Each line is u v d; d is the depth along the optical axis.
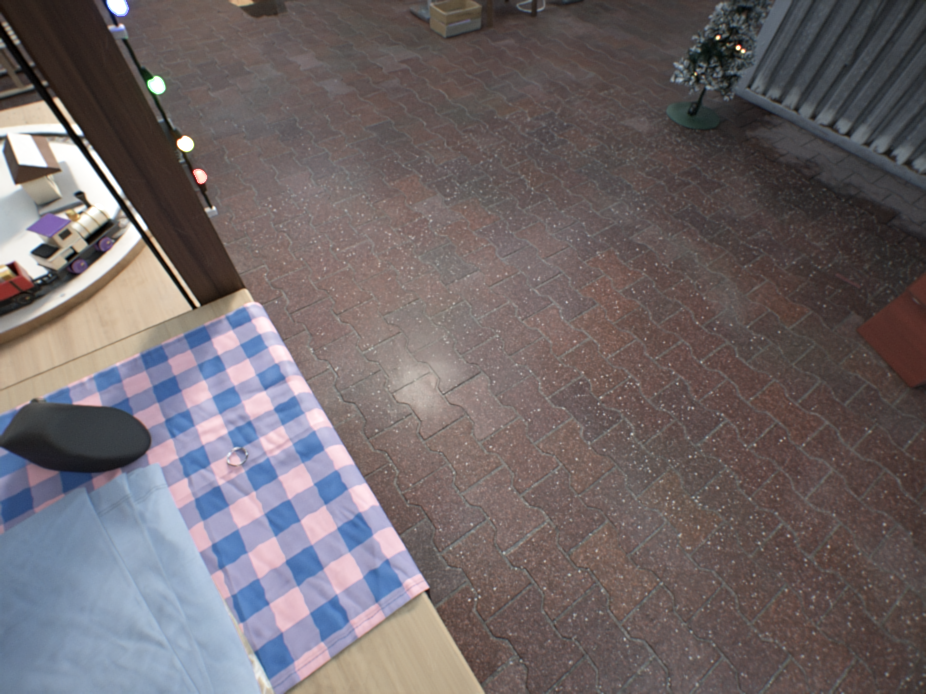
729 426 1.447
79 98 0.364
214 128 2.339
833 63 2.299
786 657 1.094
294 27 3.090
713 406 1.488
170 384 0.500
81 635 0.351
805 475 1.361
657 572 1.194
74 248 0.680
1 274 0.624
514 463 1.356
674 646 1.100
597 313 1.699
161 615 0.362
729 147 2.395
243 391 0.497
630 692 1.045
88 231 0.694
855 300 1.785
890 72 2.140
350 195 2.052
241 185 2.073
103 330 0.661
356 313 1.662
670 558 1.215
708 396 1.509
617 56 2.990
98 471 0.436
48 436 0.393
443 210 2.012
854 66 2.238
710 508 1.296
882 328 1.603
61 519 0.399
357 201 2.030
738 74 2.255
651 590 1.169
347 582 0.394
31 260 0.713
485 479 1.326
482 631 1.107
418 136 2.350
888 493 1.336
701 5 3.592
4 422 0.467
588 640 1.102
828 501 1.318
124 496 0.412
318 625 0.374
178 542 0.396
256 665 0.355
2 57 2.333
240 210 1.973
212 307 0.565
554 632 1.109
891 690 1.059
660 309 1.721
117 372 0.506
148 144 0.415
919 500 1.327
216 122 2.373
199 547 0.406
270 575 0.395
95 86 0.364
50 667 0.339
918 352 1.508
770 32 2.456
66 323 0.666
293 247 1.849
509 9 3.401
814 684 1.064
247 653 0.359
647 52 3.045
